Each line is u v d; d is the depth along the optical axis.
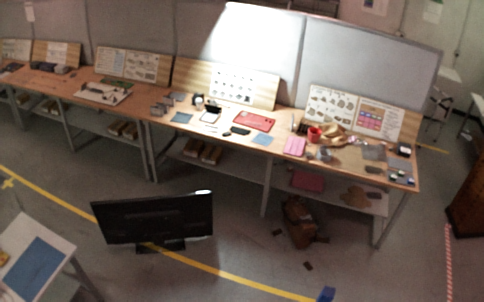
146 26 3.008
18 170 3.299
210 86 3.031
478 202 2.533
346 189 3.098
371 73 2.518
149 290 2.379
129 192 3.201
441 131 4.419
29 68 3.585
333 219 3.061
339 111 2.728
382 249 2.772
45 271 1.577
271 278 2.543
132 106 2.879
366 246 2.804
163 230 2.595
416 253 2.716
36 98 4.214
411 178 2.240
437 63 2.220
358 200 2.978
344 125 2.740
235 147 3.542
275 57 2.760
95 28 3.230
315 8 4.867
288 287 2.478
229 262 2.652
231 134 2.610
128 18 3.016
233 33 2.758
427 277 2.492
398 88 2.495
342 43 2.464
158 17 2.902
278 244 2.819
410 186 2.226
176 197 2.409
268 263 2.659
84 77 3.335
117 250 2.647
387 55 2.371
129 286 2.384
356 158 2.450
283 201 3.222
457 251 2.695
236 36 2.766
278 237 2.880
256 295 2.414
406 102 2.536
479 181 2.559
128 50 3.215
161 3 2.799
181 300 2.338
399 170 2.307
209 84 3.030
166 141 3.546
